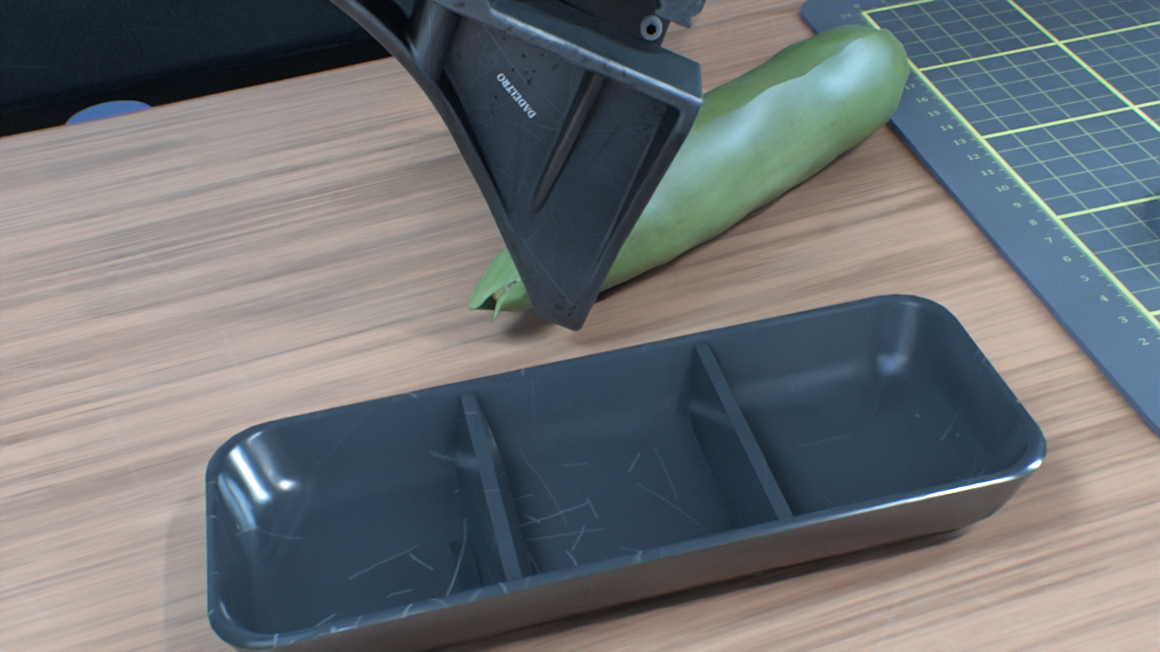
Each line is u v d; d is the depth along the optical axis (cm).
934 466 36.3
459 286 45.3
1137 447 37.3
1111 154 47.8
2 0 114.3
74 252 48.6
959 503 33.5
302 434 37.0
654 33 43.6
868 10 57.8
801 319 38.7
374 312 44.6
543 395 37.9
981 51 54.3
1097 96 50.9
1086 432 37.8
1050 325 41.5
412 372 42.1
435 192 50.0
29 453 40.6
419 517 36.3
